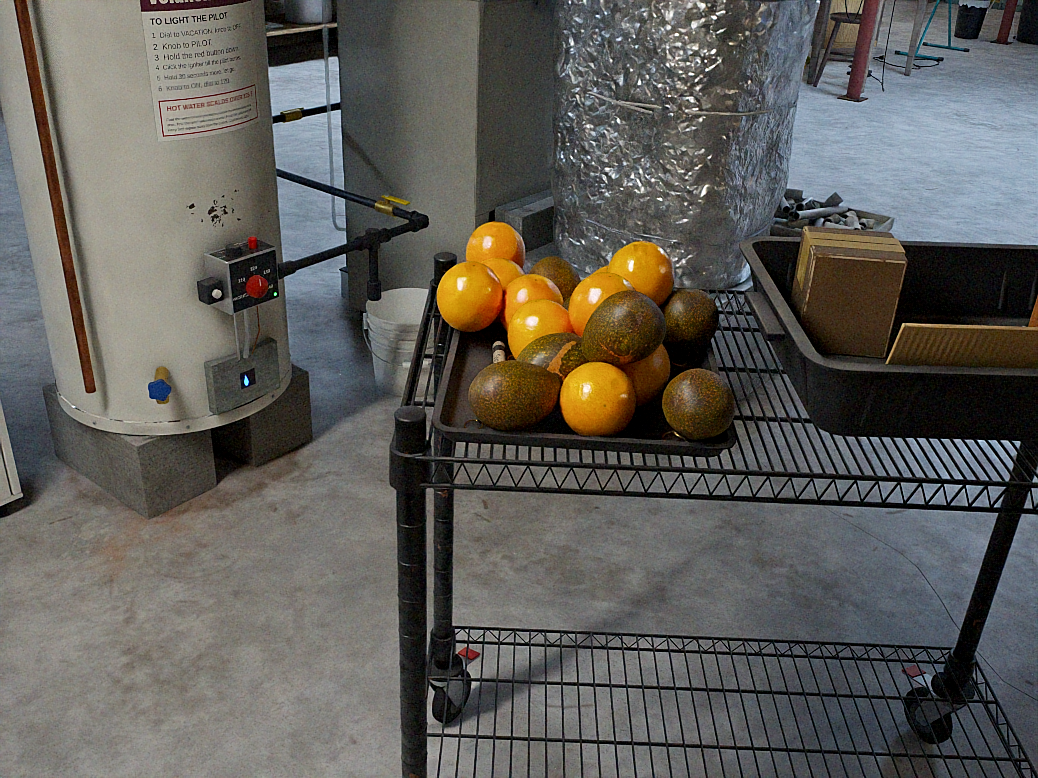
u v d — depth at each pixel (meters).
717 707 1.900
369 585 2.166
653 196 2.542
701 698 1.918
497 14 2.634
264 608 2.089
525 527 2.369
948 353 1.019
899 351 1.016
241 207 2.161
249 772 1.727
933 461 2.699
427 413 2.814
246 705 1.858
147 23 1.885
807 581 2.237
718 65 2.338
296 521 2.354
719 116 2.399
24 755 1.739
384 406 2.839
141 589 2.125
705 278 2.628
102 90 1.918
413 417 1.016
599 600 2.153
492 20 2.627
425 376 2.862
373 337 2.843
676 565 2.267
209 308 2.190
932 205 4.661
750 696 1.928
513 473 2.567
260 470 2.533
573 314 1.123
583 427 1.027
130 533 2.290
